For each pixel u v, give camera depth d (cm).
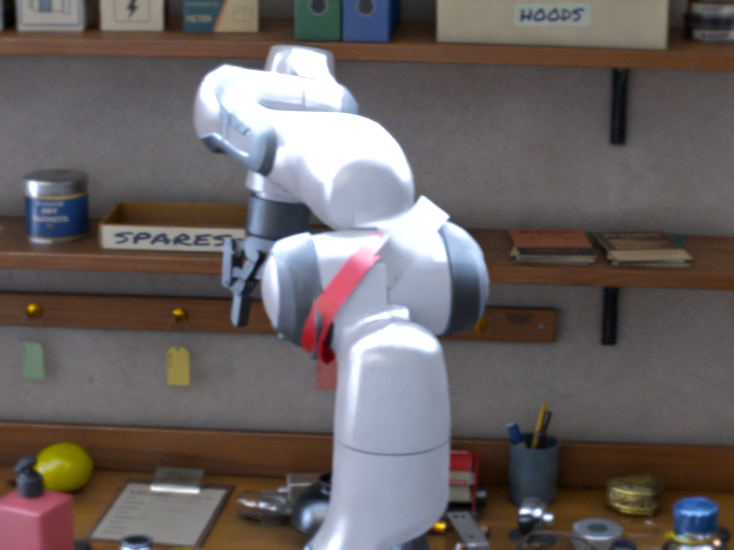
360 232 185.3
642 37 248.0
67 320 285.3
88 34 256.0
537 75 272.2
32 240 269.1
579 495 283.6
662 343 281.5
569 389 284.5
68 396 290.7
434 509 181.7
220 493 281.9
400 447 178.0
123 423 291.2
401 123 275.5
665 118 272.5
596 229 277.6
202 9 257.3
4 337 288.9
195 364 287.8
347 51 250.1
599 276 257.8
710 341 280.9
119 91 277.3
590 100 272.6
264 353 286.5
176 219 277.4
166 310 283.7
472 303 185.0
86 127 279.1
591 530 264.4
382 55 249.9
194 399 289.3
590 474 285.5
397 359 176.8
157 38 252.6
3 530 244.8
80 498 280.2
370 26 250.2
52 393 290.8
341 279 181.3
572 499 282.1
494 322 280.5
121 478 288.2
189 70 275.7
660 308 280.1
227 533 268.7
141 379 289.0
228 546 264.3
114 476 288.9
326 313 180.3
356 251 182.7
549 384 284.5
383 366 176.8
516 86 272.8
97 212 282.5
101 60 276.2
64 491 280.2
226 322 283.5
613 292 274.1
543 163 275.6
